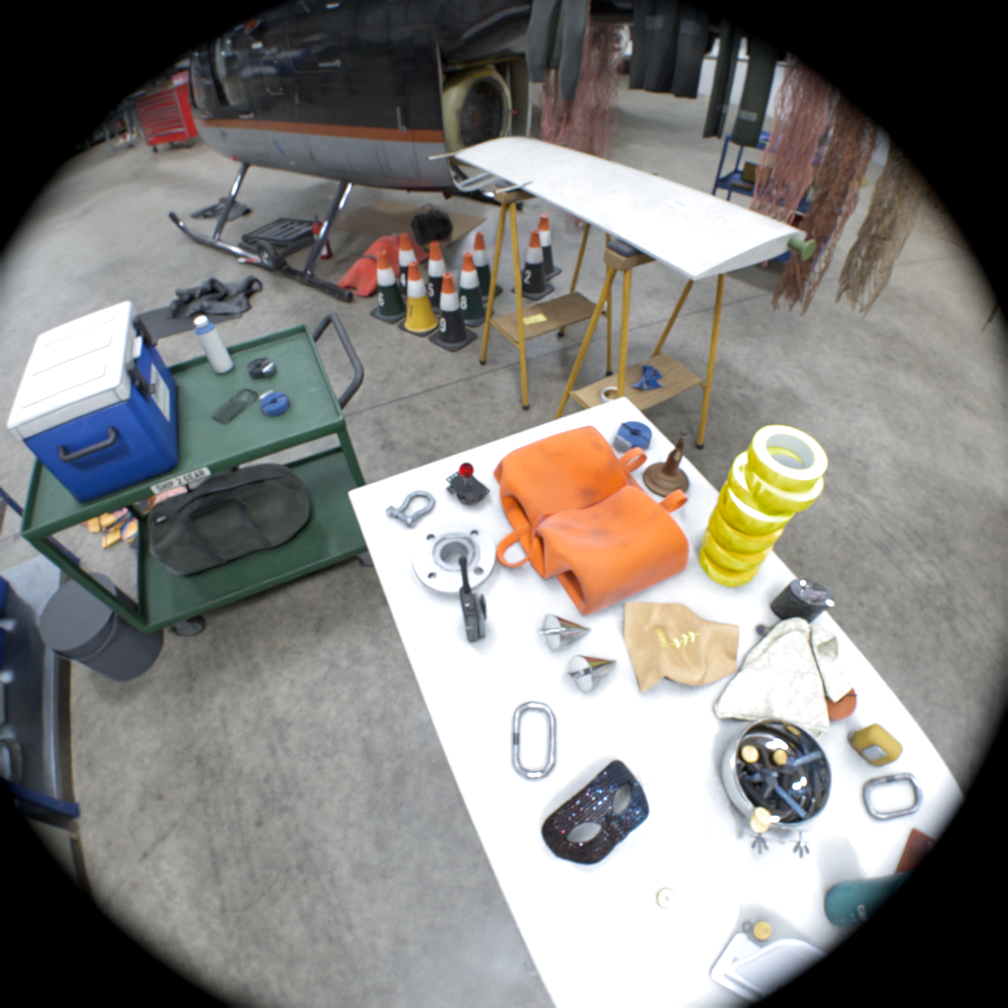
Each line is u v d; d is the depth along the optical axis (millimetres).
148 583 1769
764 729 744
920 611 1824
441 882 1359
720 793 702
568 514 991
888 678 1668
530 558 958
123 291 3752
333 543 1862
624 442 1120
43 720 1521
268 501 1714
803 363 2842
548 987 561
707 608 893
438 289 3160
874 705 765
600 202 1678
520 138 2181
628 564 855
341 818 1471
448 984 1191
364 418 2611
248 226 4409
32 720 1518
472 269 2922
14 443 2631
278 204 4740
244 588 1713
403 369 2866
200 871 1360
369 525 1031
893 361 2873
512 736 768
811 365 2830
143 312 3484
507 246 3848
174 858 1378
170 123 6583
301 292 3498
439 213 3743
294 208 4627
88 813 1441
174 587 1757
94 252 4424
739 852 650
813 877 617
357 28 2311
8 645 1697
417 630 883
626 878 640
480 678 827
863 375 2775
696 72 1886
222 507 1662
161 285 3751
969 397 2669
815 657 770
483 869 1379
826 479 2270
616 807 699
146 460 1232
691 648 814
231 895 1323
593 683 781
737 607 892
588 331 1880
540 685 817
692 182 4858
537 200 4485
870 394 2664
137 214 5024
